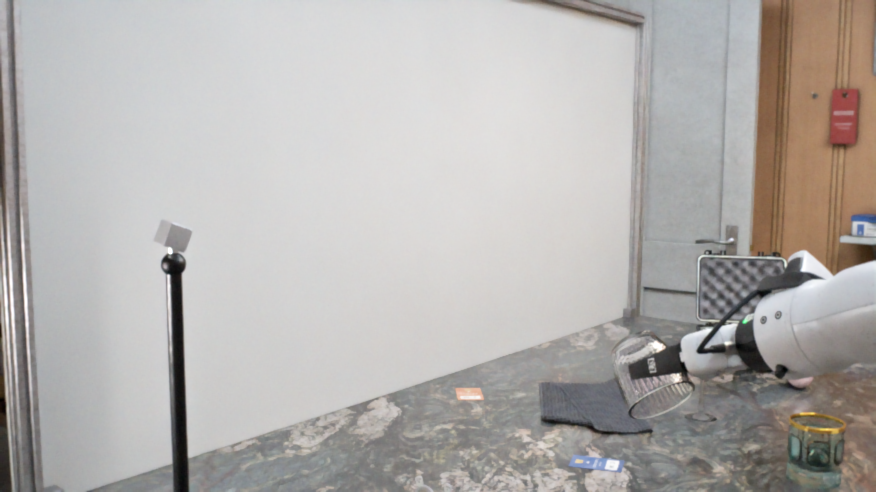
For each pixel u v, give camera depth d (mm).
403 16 1723
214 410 1433
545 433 1539
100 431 1270
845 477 1331
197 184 1372
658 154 3212
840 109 3094
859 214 3051
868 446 1470
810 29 3164
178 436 954
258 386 1504
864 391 1807
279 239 1515
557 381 1882
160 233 932
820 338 749
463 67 1889
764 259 2150
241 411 1478
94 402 1259
